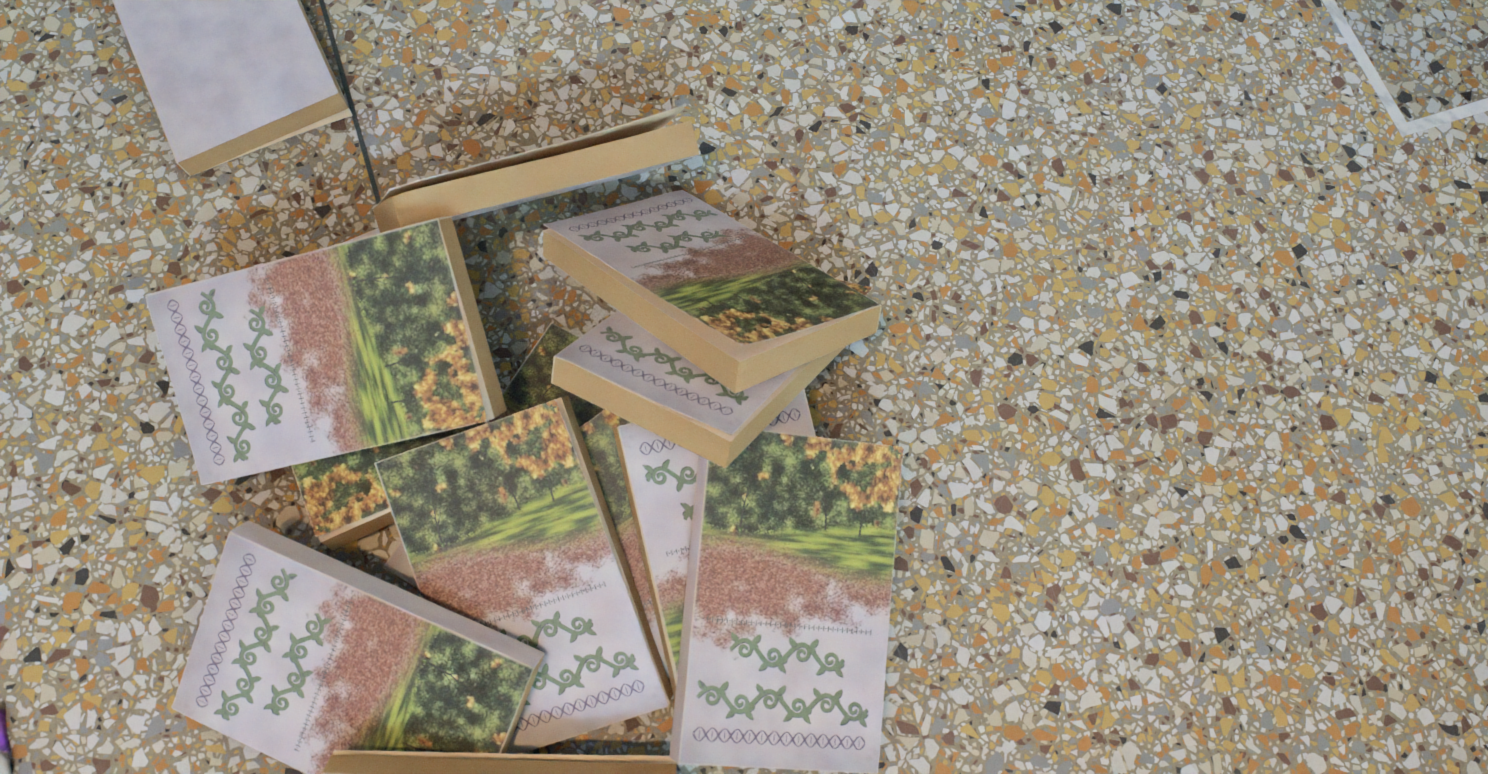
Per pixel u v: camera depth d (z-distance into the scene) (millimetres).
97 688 644
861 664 626
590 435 656
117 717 640
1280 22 859
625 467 638
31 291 716
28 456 683
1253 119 829
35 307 713
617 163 661
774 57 814
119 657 651
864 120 804
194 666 622
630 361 622
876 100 810
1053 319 765
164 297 632
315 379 625
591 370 610
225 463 640
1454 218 816
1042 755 674
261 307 624
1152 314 772
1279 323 778
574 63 800
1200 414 752
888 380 742
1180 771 677
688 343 621
